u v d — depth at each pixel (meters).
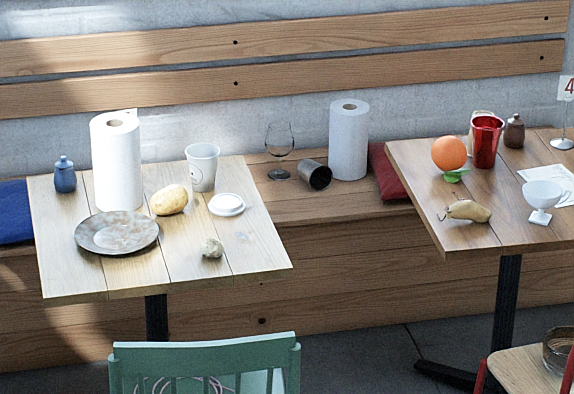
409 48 4.232
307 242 3.996
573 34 4.343
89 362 4.033
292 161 4.242
